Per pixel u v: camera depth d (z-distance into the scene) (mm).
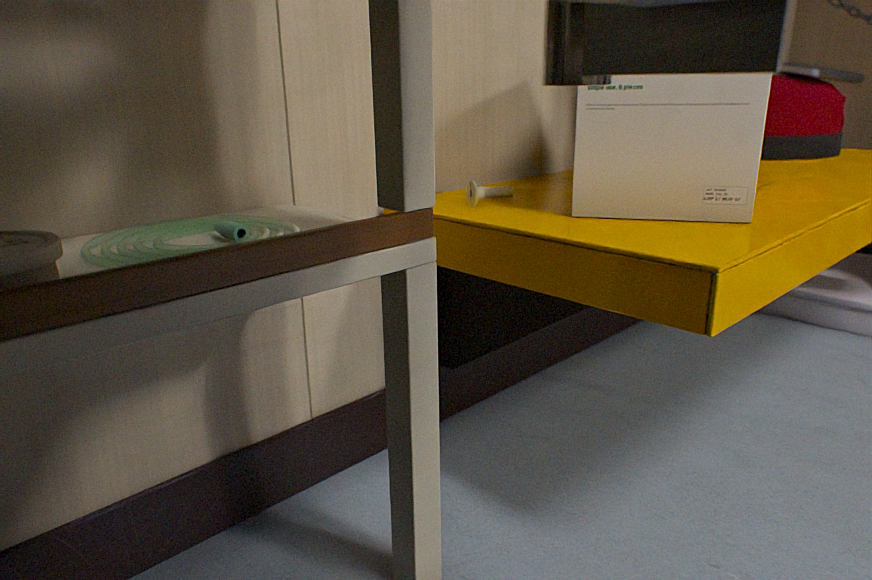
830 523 652
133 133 522
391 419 532
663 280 493
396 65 438
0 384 495
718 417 846
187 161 556
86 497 556
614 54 341
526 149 858
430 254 491
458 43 738
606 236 549
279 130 608
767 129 950
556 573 590
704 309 476
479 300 727
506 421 842
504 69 798
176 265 359
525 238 576
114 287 339
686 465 746
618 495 695
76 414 536
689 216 593
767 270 525
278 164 614
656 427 824
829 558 607
